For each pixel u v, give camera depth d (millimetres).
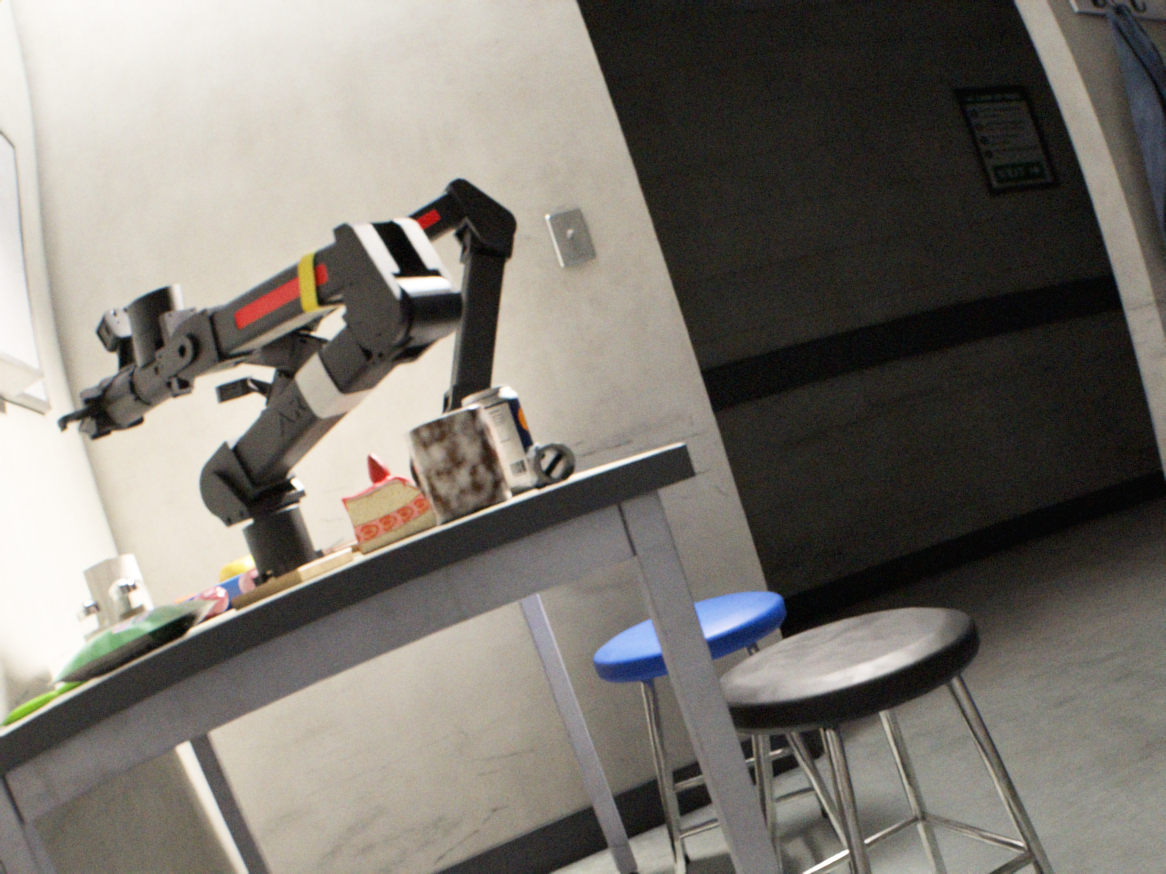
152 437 1758
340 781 2081
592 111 1856
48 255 1529
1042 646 2711
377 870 2156
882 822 1996
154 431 1756
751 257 3390
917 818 1559
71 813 1155
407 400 1921
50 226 1504
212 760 1758
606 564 940
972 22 3343
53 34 1302
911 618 1309
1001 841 1405
